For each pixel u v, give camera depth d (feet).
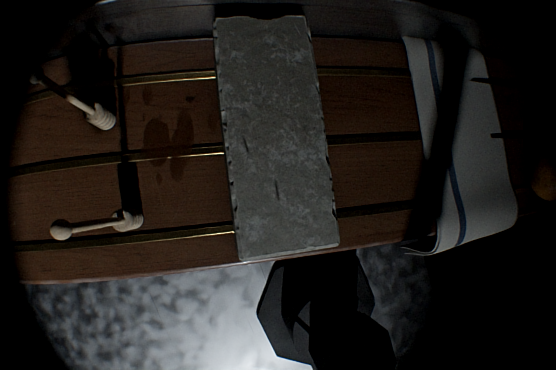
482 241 4.129
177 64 0.790
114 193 0.744
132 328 1.248
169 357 1.273
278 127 0.608
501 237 4.216
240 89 0.600
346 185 0.868
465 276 4.042
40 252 0.693
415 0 0.673
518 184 1.011
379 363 0.820
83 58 0.737
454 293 3.992
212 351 1.313
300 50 0.631
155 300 1.277
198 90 0.798
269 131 0.604
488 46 0.963
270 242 0.601
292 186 0.610
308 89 0.629
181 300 1.299
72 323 1.190
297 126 0.617
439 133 0.927
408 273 1.521
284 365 1.374
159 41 0.785
